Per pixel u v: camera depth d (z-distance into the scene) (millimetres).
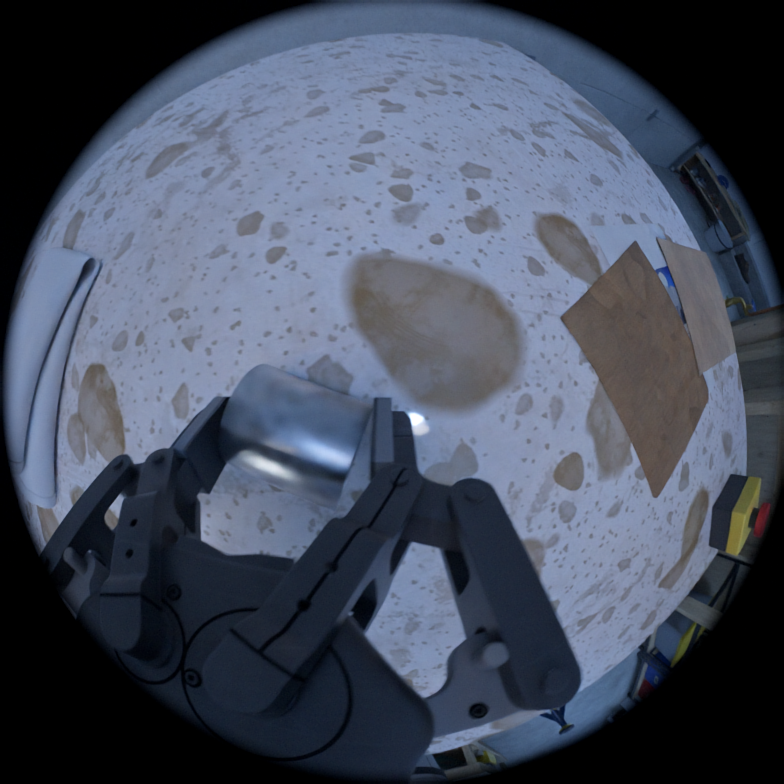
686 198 1215
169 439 127
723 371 166
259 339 135
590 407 146
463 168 151
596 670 135
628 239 159
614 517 144
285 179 142
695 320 160
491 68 172
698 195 1228
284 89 149
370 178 146
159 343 130
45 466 94
